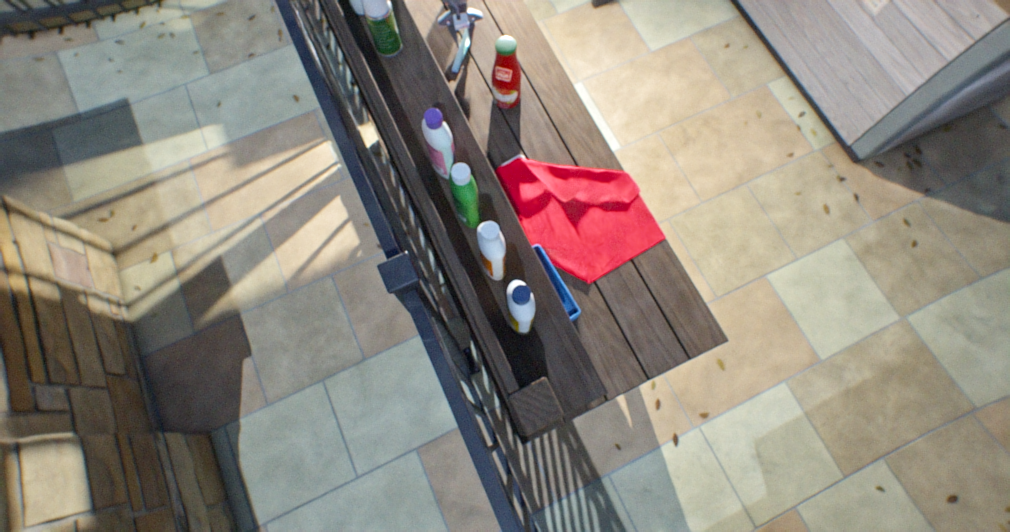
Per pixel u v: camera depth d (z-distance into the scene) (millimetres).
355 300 2236
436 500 2002
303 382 2131
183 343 2177
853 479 2030
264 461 2039
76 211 2354
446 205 1001
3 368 1581
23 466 1294
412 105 1068
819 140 2480
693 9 2711
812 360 2168
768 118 2515
